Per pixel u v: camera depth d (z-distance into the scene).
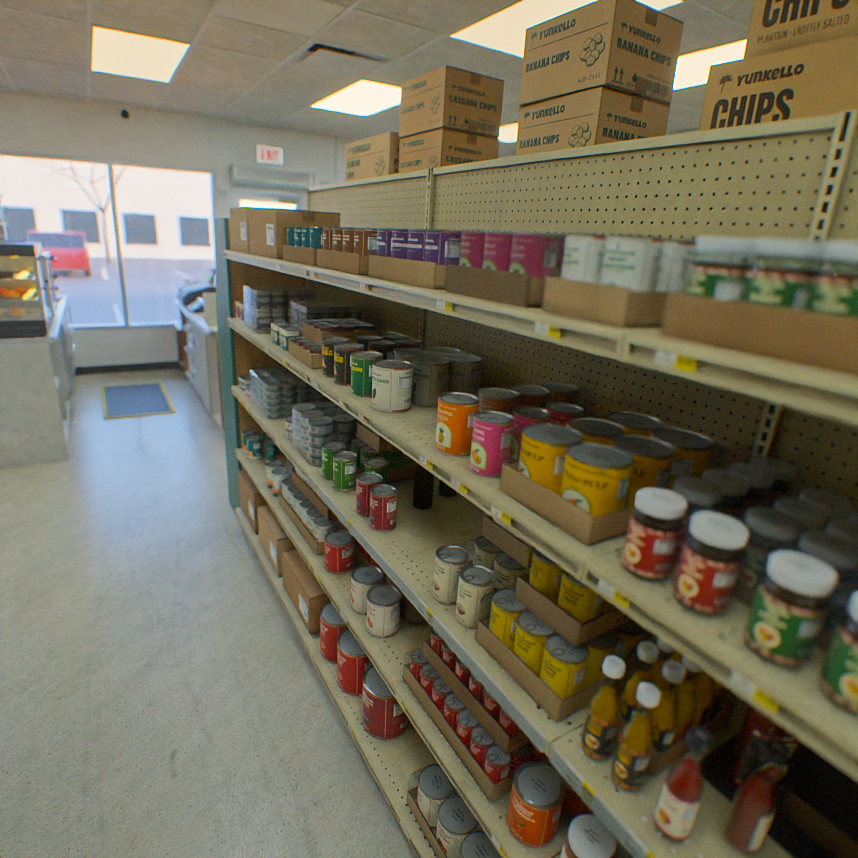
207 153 6.062
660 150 1.067
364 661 1.818
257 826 1.565
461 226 1.669
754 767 0.804
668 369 0.631
